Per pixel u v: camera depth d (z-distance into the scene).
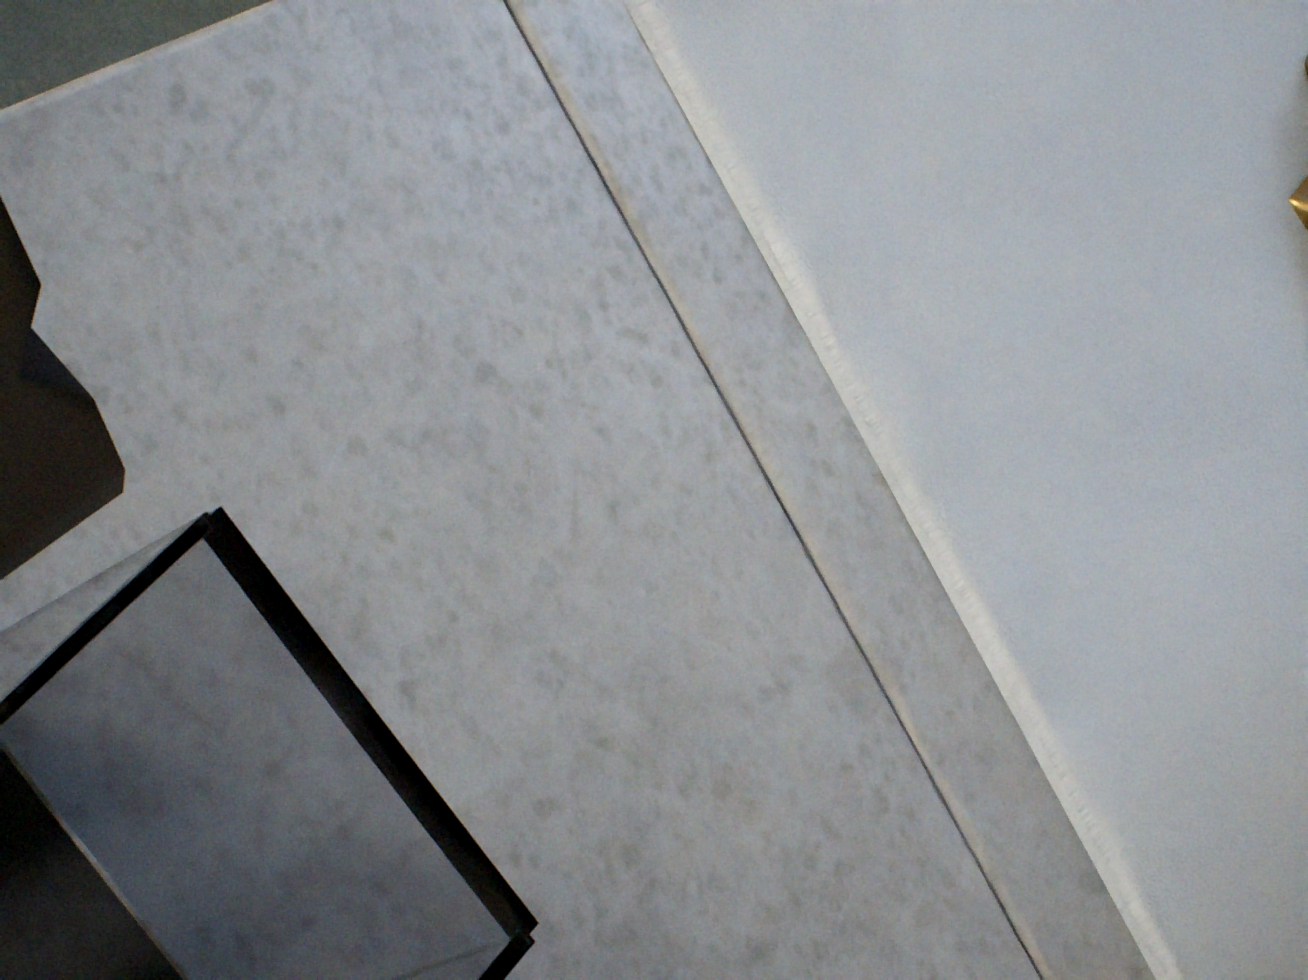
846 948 0.606
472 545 0.569
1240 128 0.790
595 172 0.622
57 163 0.528
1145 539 0.709
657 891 0.576
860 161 0.678
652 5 0.646
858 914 0.611
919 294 0.678
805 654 0.622
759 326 0.642
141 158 0.541
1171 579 0.711
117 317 0.528
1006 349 0.694
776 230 0.652
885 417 0.659
